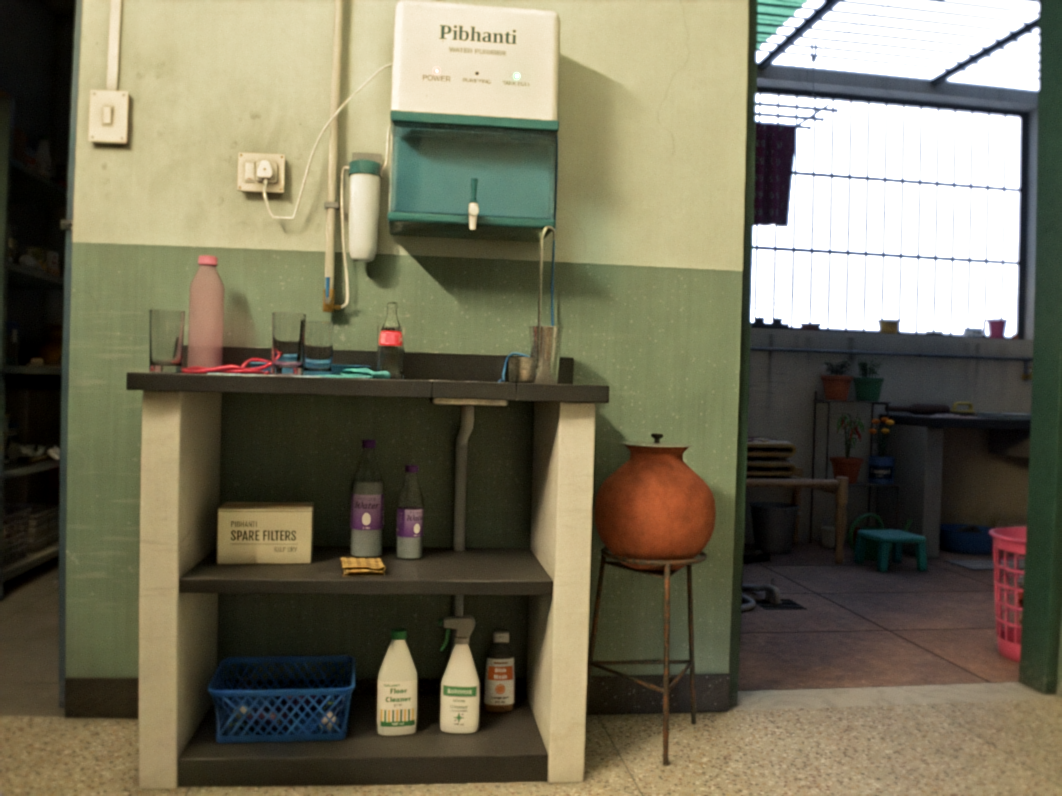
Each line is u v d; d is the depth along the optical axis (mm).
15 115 4157
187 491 1870
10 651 2659
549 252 2297
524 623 2304
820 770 1996
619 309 2322
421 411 2263
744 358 2397
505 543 2295
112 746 2004
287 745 1909
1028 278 5407
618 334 2322
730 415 2363
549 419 2029
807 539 5130
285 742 1925
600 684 2319
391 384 1808
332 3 2219
